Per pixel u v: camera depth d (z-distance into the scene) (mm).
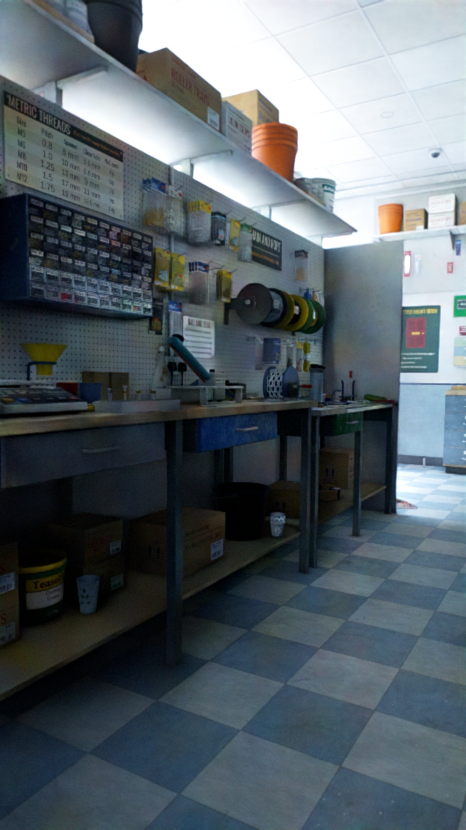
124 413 1742
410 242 6898
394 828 1310
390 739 1635
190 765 1517
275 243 3851
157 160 2770
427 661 2092
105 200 2471
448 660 2101
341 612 2526
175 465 1995
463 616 2496
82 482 2431
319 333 4594
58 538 2077
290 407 2707
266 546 2746
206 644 2209
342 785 1448
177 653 2048
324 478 4291
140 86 2264
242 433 2369
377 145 5657
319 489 4002
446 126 5218
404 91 4596
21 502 2164
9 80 2045
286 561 3228
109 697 1836
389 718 1737
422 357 6913
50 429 1470
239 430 2311
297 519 3283
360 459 3731
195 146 2843
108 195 2486
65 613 1943
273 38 3892
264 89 4577
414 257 6883
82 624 1858
